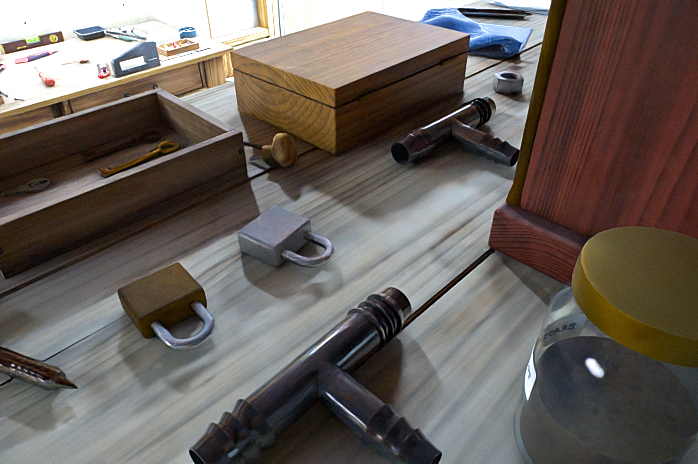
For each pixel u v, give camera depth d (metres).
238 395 0.276
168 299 0.309
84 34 2.076
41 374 0.273
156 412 0.268
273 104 0.516
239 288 0.342
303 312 0.325
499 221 0.356
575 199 0.322
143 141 0.494
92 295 0.338
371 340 0.280
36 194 0.424
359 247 0.376
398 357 0.296
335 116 0.462
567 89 0.296
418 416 0.266
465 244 0.378
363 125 0.496
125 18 2.275
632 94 0.273
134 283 0.320
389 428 0.236
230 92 0.609
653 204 0.290
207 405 0.271
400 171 0.462
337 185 0.444
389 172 0.461
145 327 0.300
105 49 2.015
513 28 0.805
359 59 0.506
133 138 0.489
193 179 0.423
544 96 0.308
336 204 0.421
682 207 0.280
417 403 0.272
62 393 0.278
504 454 0.249
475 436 0.257
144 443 0.254
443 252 0.371
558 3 0.278
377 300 0.297
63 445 0.254
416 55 0.515
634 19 0.257
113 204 0.382
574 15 0.276
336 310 0.326
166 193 0.410
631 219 0.302
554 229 0.336
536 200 0.342
